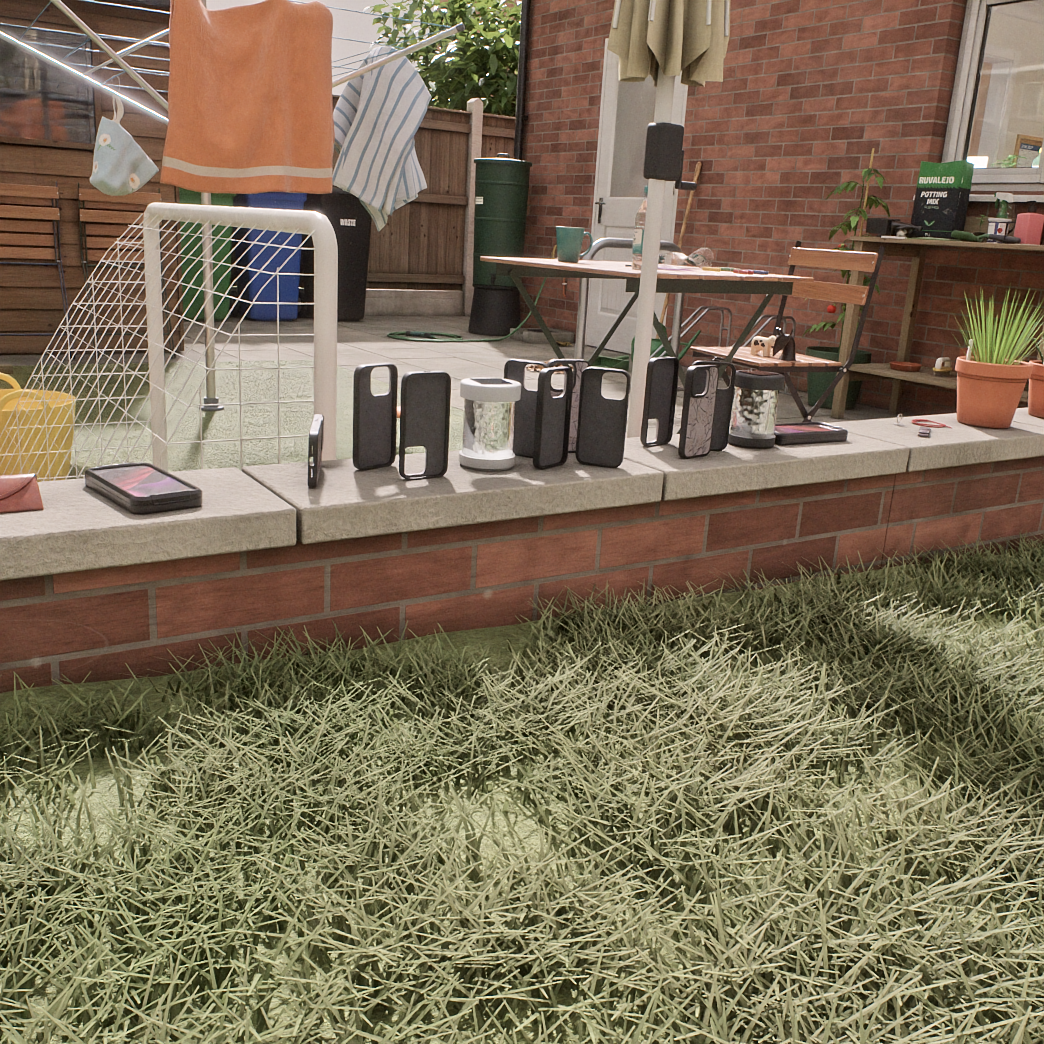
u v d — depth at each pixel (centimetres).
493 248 768.3
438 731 111.5
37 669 119.3
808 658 140.2
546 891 84.8
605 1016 70.9
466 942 78.0
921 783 116.3
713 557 175.5
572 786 104.7
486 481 148.2
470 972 76.5
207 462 343.5
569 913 82.8
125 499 123.2
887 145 525.5
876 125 529.7
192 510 125.5
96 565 117.4
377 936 77.7
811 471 179.5
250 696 123.9
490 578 151.1
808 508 185.5
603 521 160.0
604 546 161.5
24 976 73.4
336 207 788.6
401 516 137.4
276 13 337.7
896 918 90.9
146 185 562.6
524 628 154.5
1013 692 137.6
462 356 654.0
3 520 117.2
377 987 70.4
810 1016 75.3
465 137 897.6
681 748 119.8
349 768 101.9
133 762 101.3
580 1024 71.5
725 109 617.0
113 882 87.5
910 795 104.8
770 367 326.4
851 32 536.8
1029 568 201.2
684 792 101.1
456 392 514.4
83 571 119.3
